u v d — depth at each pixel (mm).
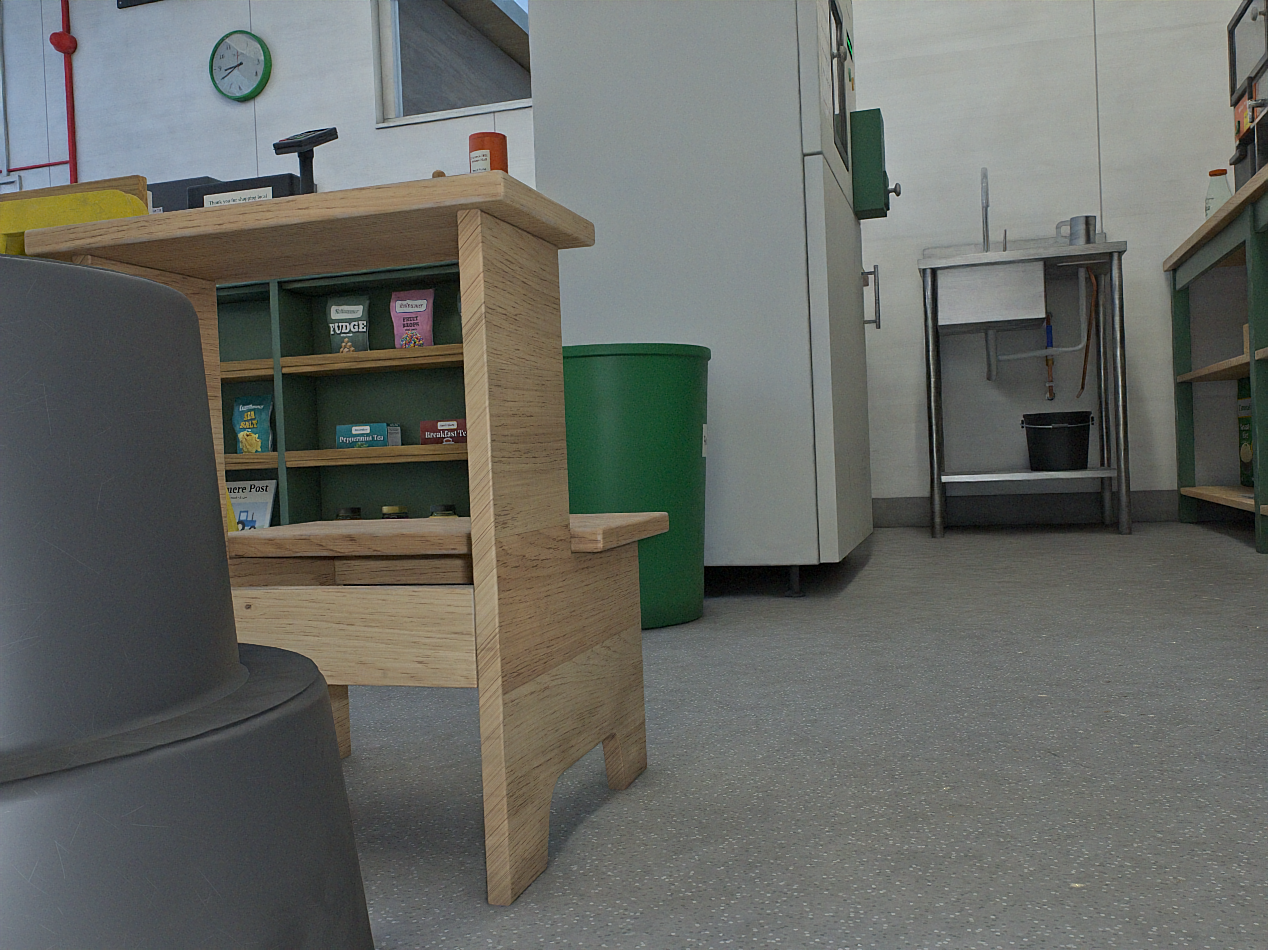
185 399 525
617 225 2332
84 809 404
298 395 2638
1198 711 1208
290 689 534
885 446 4116
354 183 4745
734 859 828
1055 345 3931
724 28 2253
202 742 450
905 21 4052
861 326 2869
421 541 939
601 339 2350
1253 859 785
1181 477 3749
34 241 840
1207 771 993
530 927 723
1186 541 3101
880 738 1152
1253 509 2776
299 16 4803
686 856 838
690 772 1059
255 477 2769
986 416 4007
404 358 2483
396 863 850
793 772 1044
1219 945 656
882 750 1107
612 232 2336
